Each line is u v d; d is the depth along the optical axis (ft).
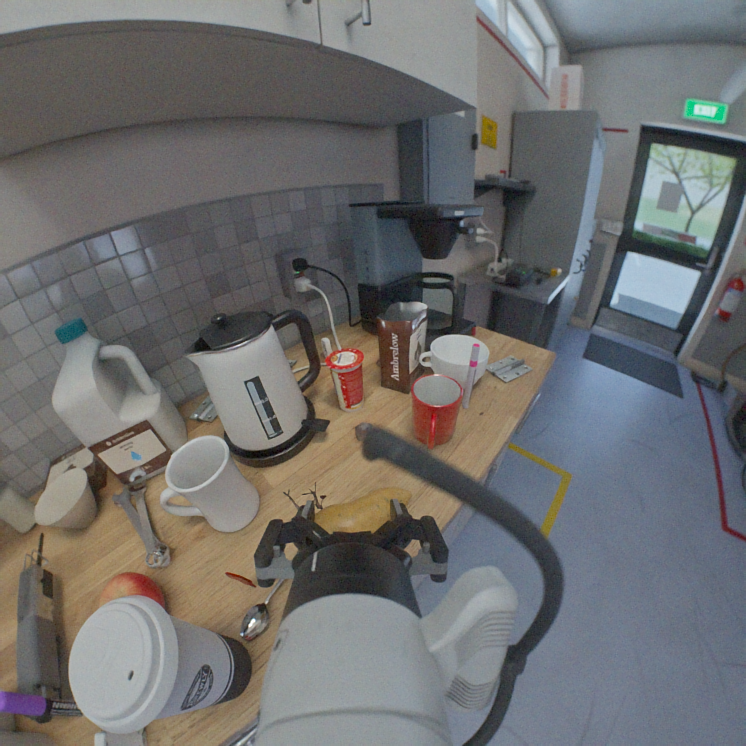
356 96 1.314
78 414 0.935
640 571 2.683
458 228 1.707
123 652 0.320
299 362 2.240
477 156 3.407
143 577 0.754
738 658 1.246
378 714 0.165
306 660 0.225
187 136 1.207
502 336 2.389
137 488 1.219
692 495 3.327
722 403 4.932
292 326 2.440
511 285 3.808
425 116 1.773
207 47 0.571
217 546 1.029
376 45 0.850
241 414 1.229
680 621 1.965
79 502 0.949
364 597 0.325
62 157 0.785
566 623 2.451
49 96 0.422
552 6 2.850
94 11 0.240
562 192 3.827
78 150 0.828
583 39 3.698
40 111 0.461
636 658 1.849
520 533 0.211
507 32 3.058
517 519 0.210
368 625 0.274
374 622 0.281
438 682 0.234
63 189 0.864
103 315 1.294
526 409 1.668
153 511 1.151
